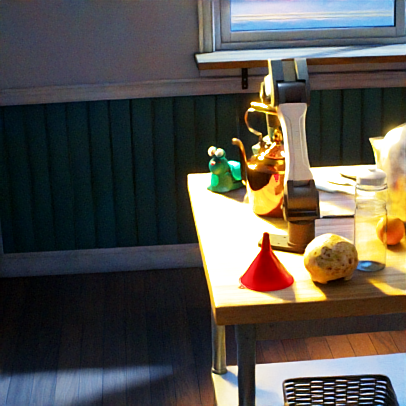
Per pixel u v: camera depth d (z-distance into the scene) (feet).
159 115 13.930
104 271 14.607
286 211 7.667
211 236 8.088
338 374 9.937
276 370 10.064
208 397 11.196
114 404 11.099
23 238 14.365
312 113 14.097
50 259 14.493
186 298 13.694
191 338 12.581
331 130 14.202
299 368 10.085
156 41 13.618
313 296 6.962
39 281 14.357
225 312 6.873
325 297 6.940
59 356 12.198
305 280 7.222
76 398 11.237
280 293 7.028
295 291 7.050
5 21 13.352
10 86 13.655
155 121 13.954
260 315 6.902
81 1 13.352
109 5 13.401
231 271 7.416
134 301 13.648
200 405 11.036
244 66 13.164
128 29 13.532
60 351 12.322
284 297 6.963
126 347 12.388
